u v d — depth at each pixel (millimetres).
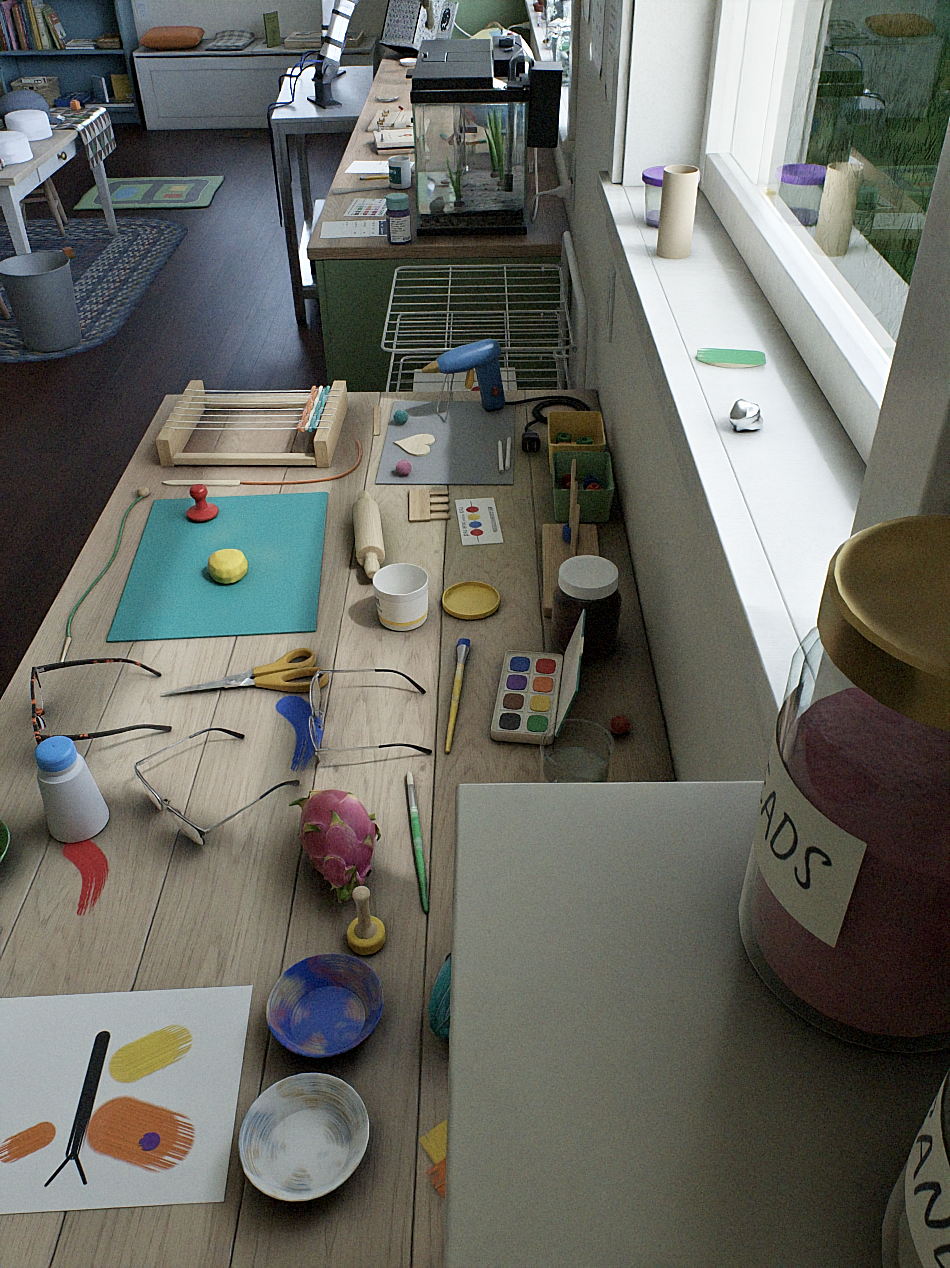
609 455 1624
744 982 318
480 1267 257
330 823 1016
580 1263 257
